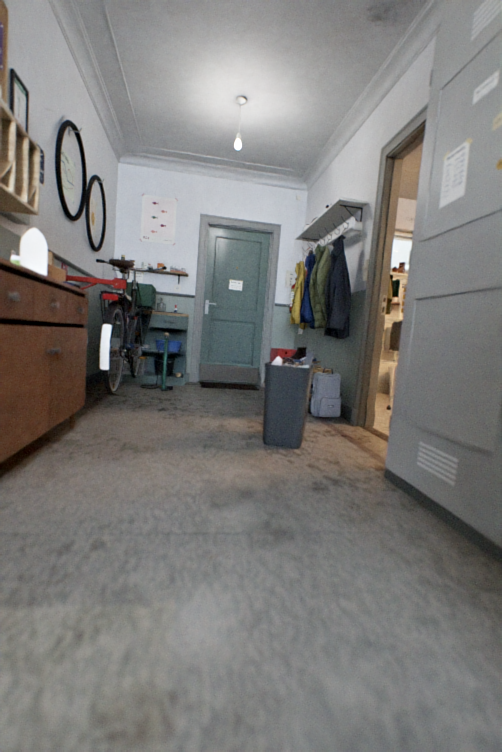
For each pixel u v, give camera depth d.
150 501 1.452
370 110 3.259
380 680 0.751
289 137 3.967
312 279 3.835
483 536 1.283
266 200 5.011
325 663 0.781
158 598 0.930
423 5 2.331
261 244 5.148
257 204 4.998
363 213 3.310
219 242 5.058
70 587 0.943
